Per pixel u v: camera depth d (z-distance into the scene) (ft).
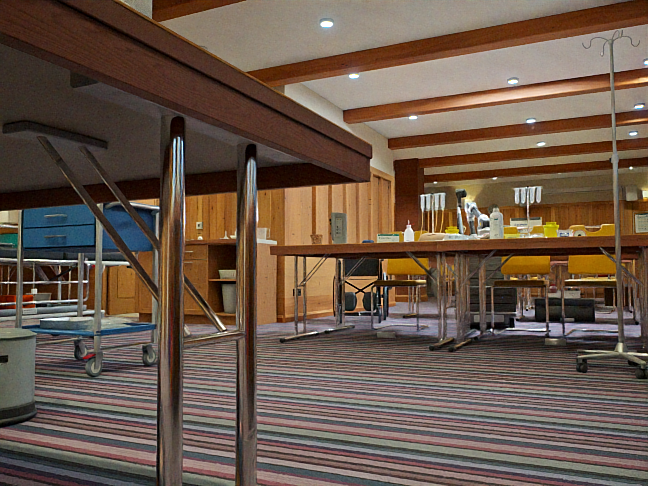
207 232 22.454
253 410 2.473
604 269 16.533
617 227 10.061
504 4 16.033
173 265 2.052
